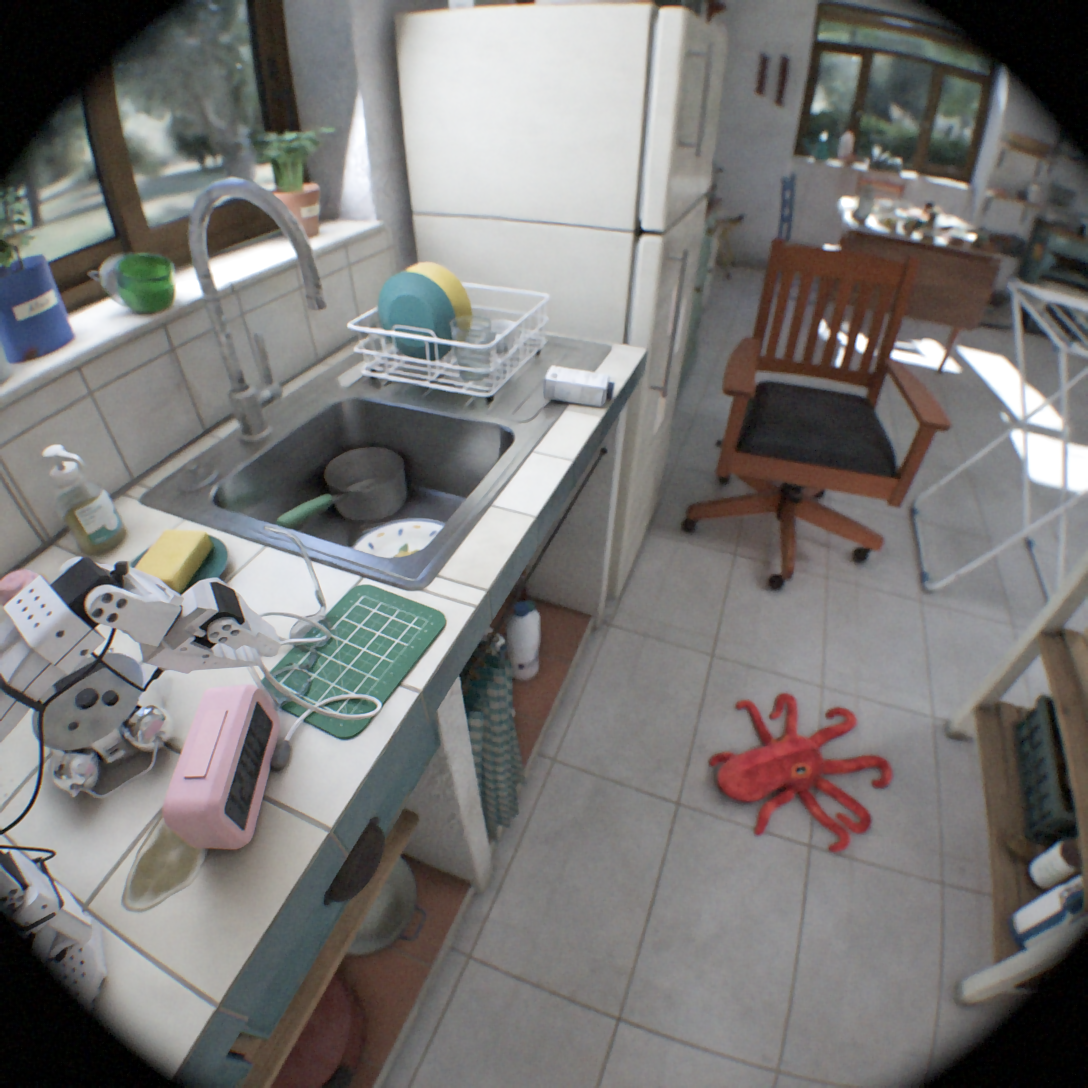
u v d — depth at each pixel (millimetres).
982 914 1166
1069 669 1134
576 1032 1035
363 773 513
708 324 3859
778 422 1789
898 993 1059
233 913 416
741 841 1330
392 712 561
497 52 1010
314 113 1118
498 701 928
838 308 1911
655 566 2049
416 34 1030
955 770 1451
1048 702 1280
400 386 1101
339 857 494
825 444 1727
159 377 843
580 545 1610
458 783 865
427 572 705
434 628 639
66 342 720
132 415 817
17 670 274
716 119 1379
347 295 1201
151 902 415
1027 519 2158
